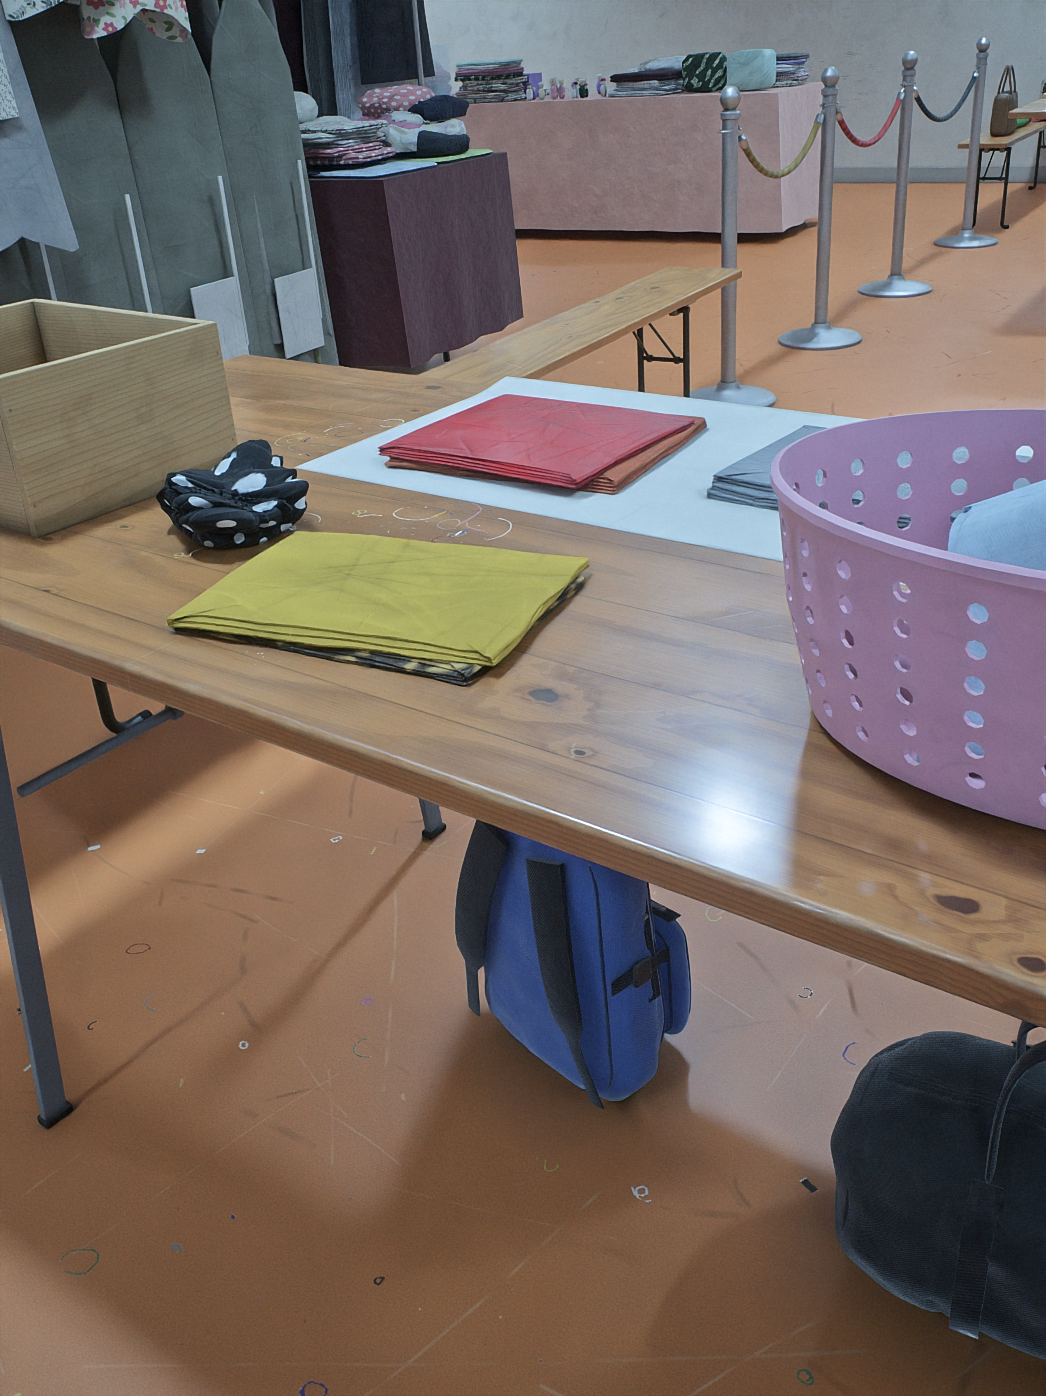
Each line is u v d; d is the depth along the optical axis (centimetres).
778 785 78.1
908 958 65.0
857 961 177.0
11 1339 133.3
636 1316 131.0
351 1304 134.5
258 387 176.1
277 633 100.4
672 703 88.2
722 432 143.1
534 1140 152.6
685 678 91.4
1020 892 67.4
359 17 576.7
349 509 128.5
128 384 130.6
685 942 157.5
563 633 99.4
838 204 823.2
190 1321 133.9
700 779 79.3
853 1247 125.8
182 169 333.7
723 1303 131.7
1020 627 64.3
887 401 418.5
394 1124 156.3
